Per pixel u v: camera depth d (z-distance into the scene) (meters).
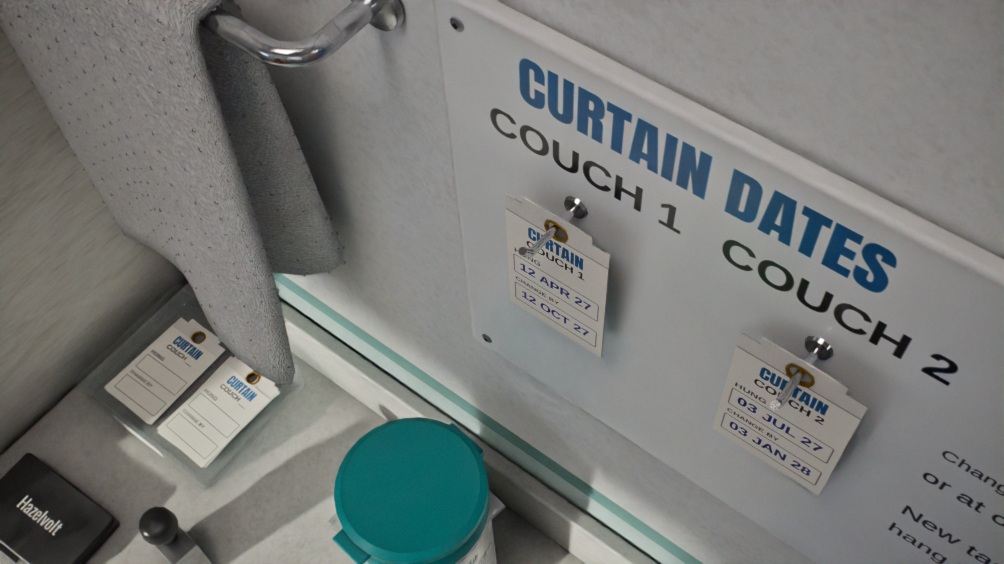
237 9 0.515
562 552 0.895
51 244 0.888
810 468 0.508
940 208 0.379
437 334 0.779
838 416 0.461
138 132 0.623
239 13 0.518
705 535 0.725
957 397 0.428
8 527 0.906
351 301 0.848
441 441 0.747
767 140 0.405
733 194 0.427
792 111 0.392
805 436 0.490
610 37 0.427
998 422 0.422
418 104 0.562
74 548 0.894
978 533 0.487
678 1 0.389
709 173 0.427
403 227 0.684
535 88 0.462
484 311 0.664
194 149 0.587
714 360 0.528
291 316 0.947
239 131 0.613
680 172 0.439
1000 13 0.311
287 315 0.948
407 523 0.716
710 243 0.461
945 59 0.334
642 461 0.705
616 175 0.470
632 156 0.452
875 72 0.355
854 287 0.420
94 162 0.746
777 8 0.362
